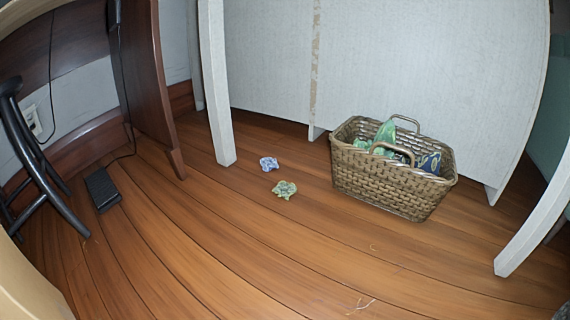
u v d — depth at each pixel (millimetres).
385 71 487
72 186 486
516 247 238
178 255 355
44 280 151
